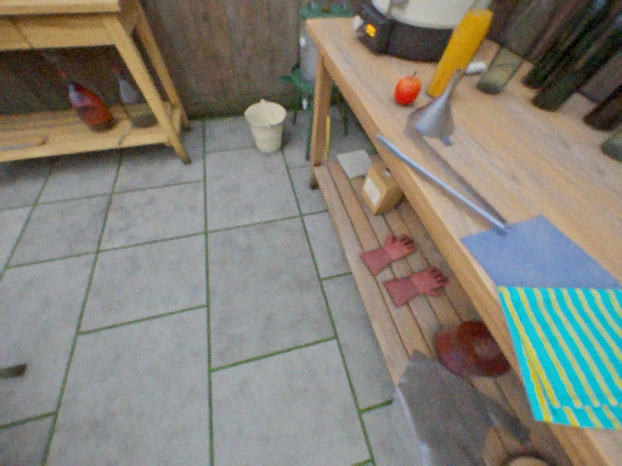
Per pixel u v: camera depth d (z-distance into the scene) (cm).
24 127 146.1
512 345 30.3
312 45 122.2
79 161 162.3
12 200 142.3
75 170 157.6
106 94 164.6
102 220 136.7
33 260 121.9
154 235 132.5
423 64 69.0
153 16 137.2
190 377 96.7
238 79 176.7
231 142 179.2
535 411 26.2
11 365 96.9
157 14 136.9
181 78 166.8
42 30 94.3
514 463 67.7
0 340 101.6
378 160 141.2
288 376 98.1
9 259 122.2
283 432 88.4
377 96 58.2
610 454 23.0
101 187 150.3
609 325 29.2
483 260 34.0
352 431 89.3
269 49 165.3
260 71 175.2
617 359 27.1
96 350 100.8
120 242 129.3
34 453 83.0
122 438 85.9
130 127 149.9
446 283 98.2
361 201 123.2
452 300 96.2
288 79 140.2
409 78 52.9
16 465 81.2
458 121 53.5
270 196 151.3
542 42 75.1
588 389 25.5
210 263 124.5
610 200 41.7
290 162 169.5
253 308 112.7
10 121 148.8
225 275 121.2
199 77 169.0
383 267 101.5
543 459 70.6
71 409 89.8
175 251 127.7
